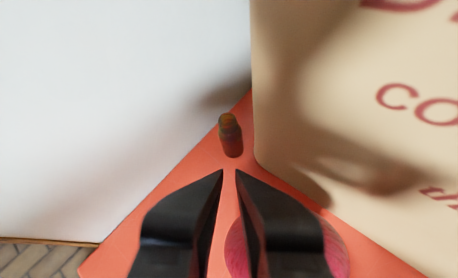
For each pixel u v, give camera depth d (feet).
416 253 0.478
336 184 0.495
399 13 0.197
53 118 0.411
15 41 0.319
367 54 0.238
